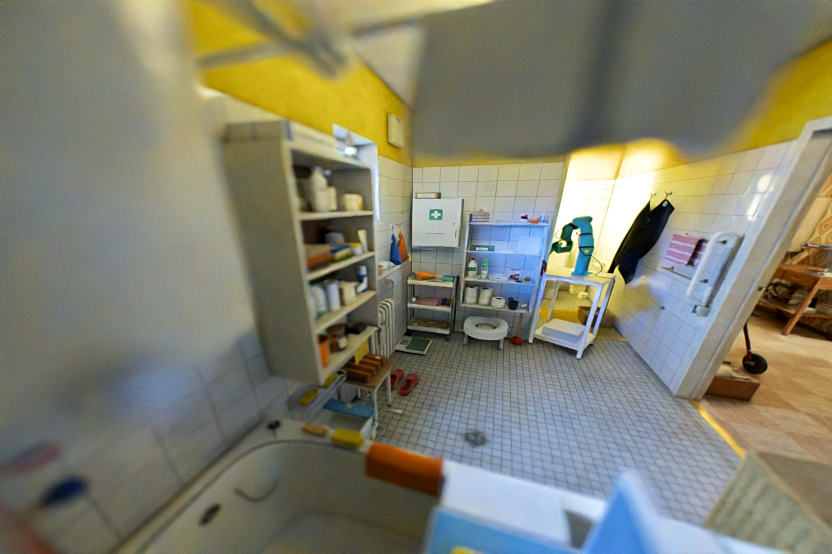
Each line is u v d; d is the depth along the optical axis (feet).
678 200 7.324
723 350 5.715
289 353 3.419
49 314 0.737
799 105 4.529
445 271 8.922
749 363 7.301
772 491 2.933
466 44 1.003
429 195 7.745
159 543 2.370
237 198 2.746
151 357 0.942
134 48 0.803
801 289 10.188
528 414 5.838
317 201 3.233
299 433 3.441
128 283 0.853
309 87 3.725
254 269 3.048
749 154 5.328
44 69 0.649
